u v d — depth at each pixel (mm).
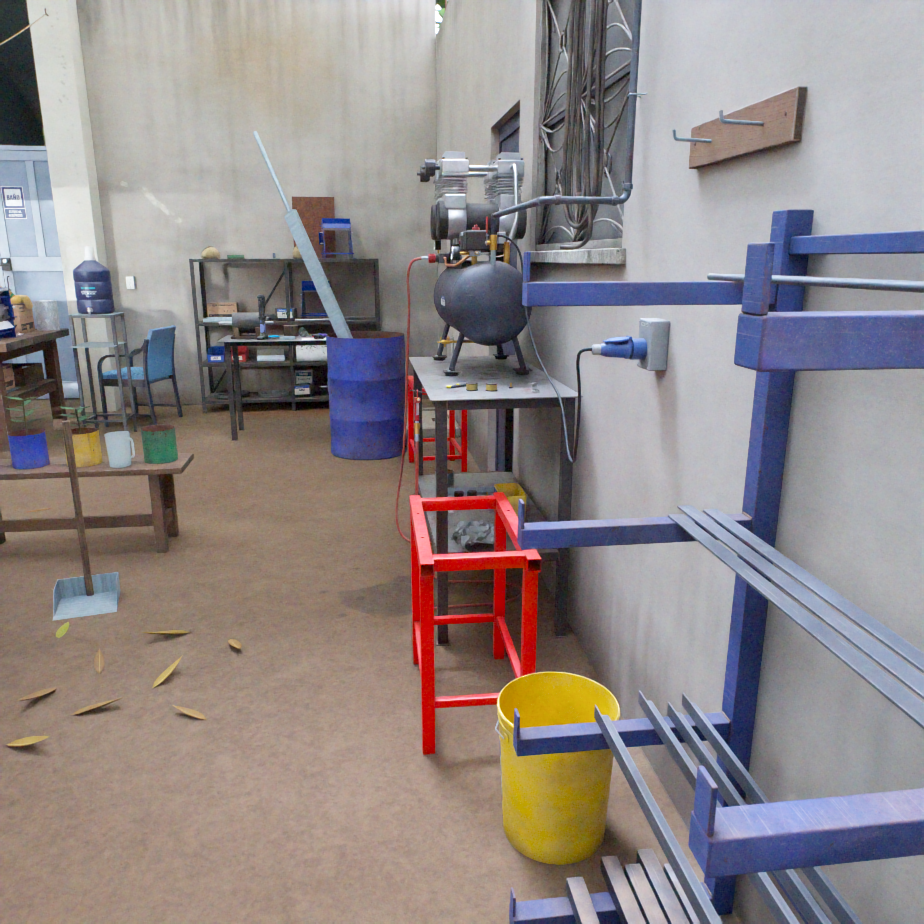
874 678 888
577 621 2911
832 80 1253
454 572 3537
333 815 1995
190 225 7168
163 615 3114
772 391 1375
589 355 2639
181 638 2925
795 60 1355
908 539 1114
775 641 1491
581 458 2781
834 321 538
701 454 1789
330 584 3409
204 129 6970
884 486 1162
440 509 2593
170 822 1971
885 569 1166
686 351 1852
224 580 3452
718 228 1666
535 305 1284
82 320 6132
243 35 6813
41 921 1677
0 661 2760
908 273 1096
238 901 1728
